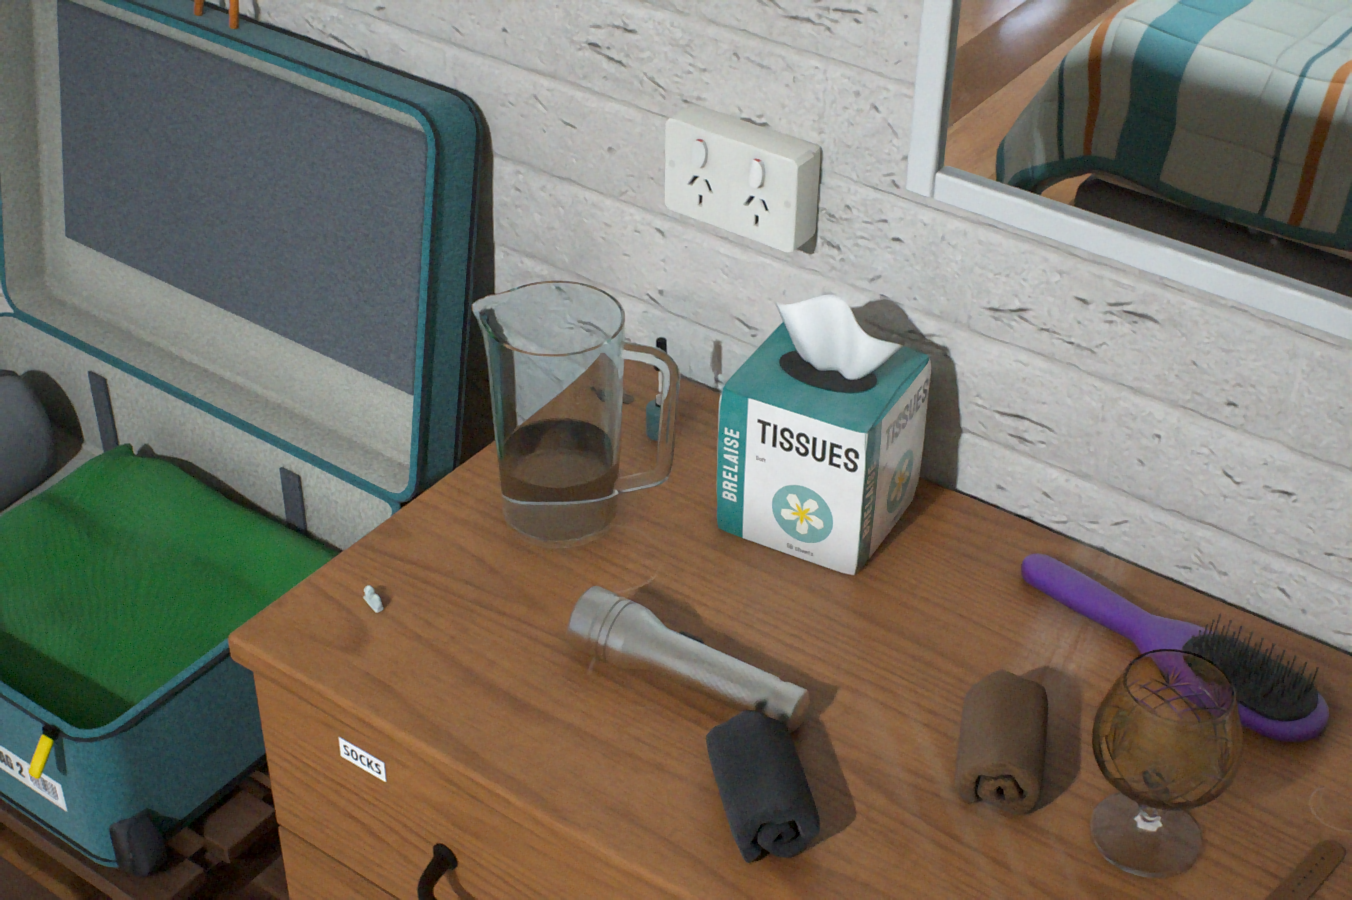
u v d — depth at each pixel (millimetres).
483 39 1524
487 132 1573
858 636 1306
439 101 1535
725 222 1419
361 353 1704
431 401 1633
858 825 1168
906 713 1247
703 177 1410
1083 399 1346
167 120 1751
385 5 1572
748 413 1323
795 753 1174
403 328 1663
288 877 1439
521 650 1290
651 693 1258
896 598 1339
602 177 1520
